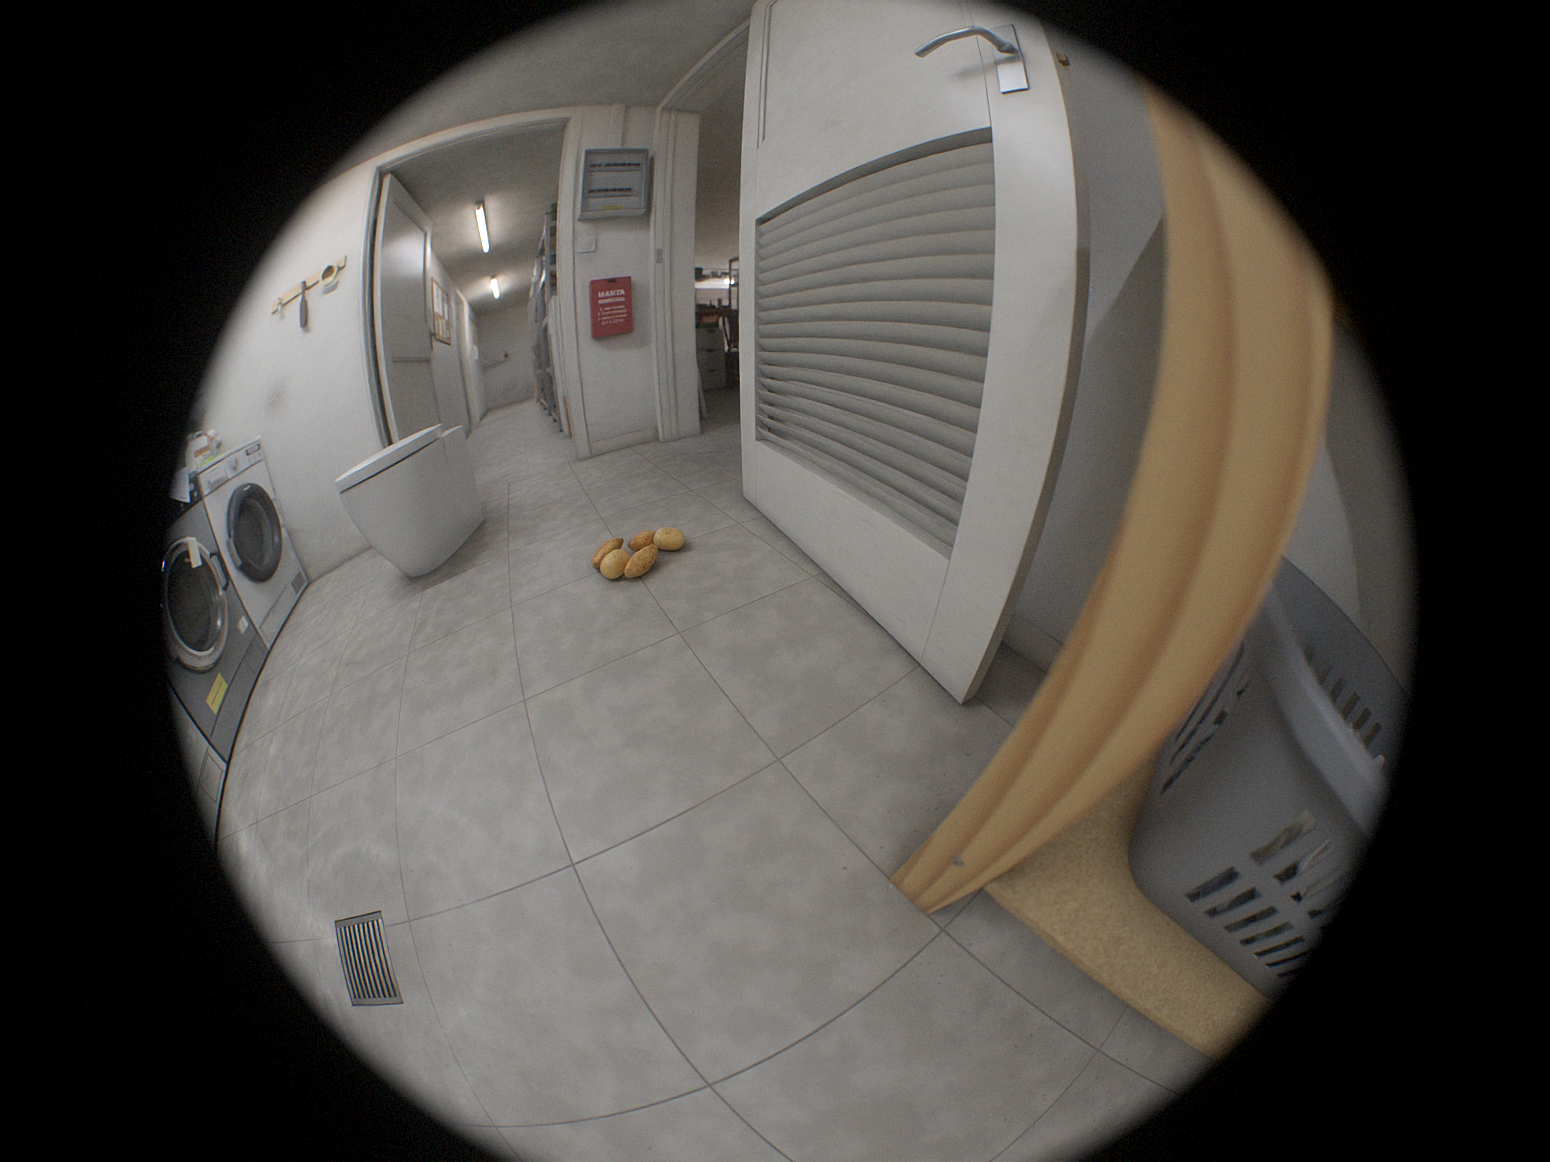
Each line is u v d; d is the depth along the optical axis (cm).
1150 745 11.7
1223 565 7.8
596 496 131.9
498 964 23.2
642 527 110.3
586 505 125.6
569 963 26.7
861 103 25.8
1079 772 15.5
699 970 29.3
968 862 25.4
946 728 57.5
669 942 31.8
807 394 78.7
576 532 109.1
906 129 25.0
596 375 156.1
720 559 96.0
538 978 23.7
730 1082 17.5
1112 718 13.4
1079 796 15.7
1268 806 7.9
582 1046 17.8
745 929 34.1
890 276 46.6
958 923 33.2
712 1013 24.9
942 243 35.2
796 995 27.4
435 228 100.9
